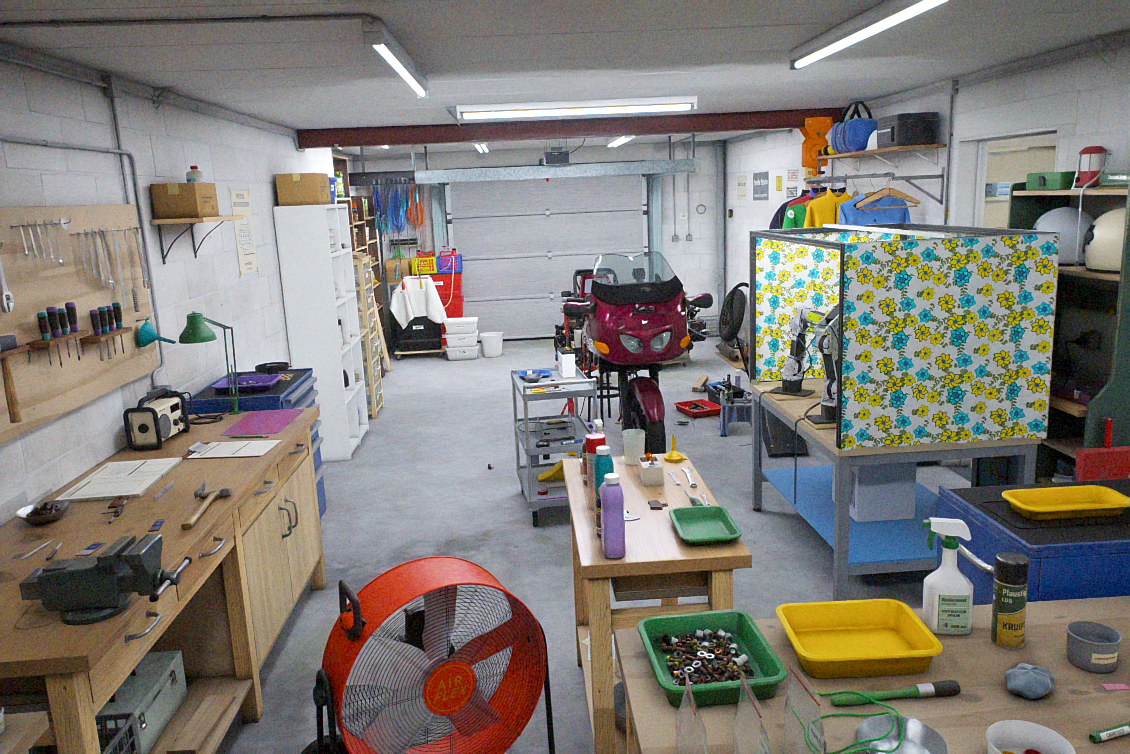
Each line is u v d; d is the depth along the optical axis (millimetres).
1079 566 2110
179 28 2795
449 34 3072
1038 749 1533
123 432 3585
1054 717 1636
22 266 2864
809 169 7799
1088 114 4027
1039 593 2119
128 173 3770
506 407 7681
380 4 2563
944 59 4362
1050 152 7294
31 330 2894
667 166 8200
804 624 1978
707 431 6643
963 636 1931
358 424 6674
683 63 4042
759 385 4796
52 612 2117
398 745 2614
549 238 10941
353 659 2397
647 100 5448
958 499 2422
